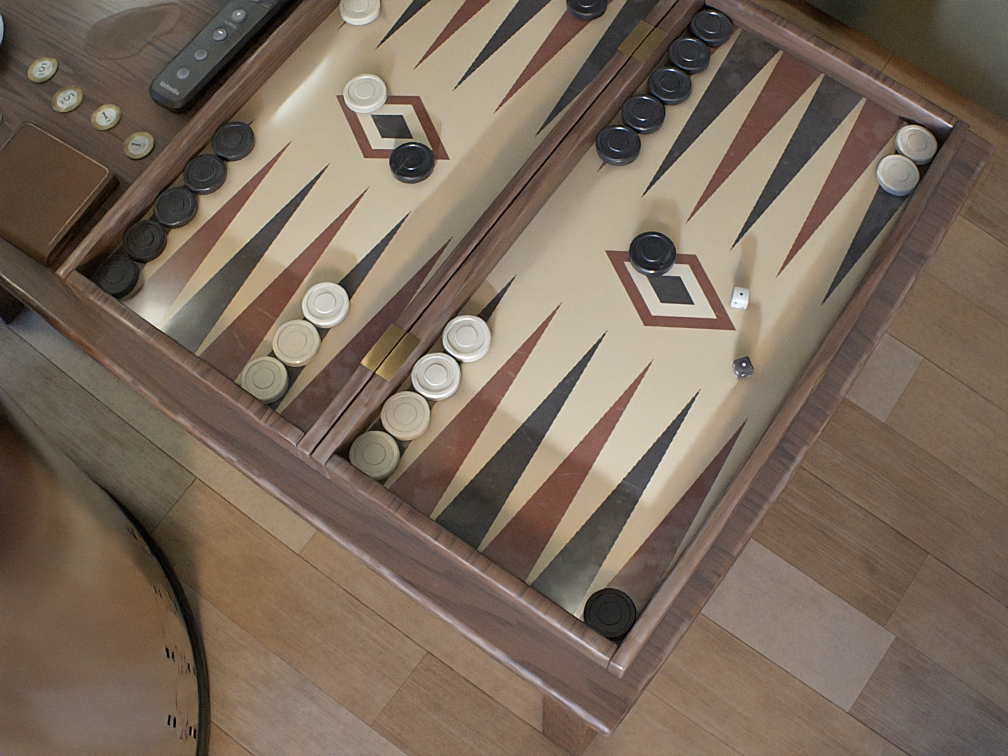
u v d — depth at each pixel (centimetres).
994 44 129.1
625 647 79.4
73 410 138.6
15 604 78.6
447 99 98.1
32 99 102.2
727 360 88.8
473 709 124.4
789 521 129.3
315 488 88.1
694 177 94.3
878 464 130.9
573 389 88.7
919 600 125.3
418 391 88.6
